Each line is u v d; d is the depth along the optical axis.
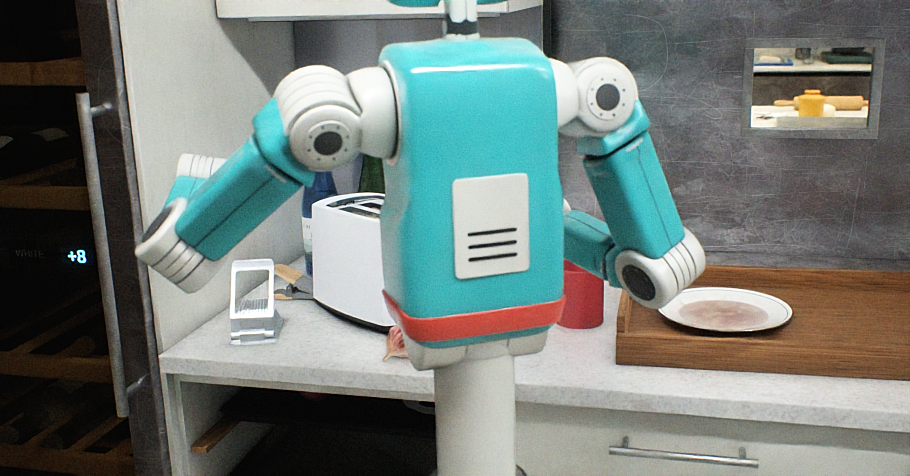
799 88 5.517
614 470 1.431
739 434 1.369
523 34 1.889
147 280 1.545
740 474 1.384
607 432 1.418
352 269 1.615
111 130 1.471
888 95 1.859
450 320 1.003
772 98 5.567
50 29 2.084
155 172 1.533
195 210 1.025
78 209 1.601
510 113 0.973
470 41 1.004
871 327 1.547
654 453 1.362
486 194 0.983
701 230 2.016
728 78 1.924
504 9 1.564
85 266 1.613
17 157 1.787
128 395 1.548
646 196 1.099
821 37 1.862
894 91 1.855
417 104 0.946
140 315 1.545
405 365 1.486
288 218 2.022
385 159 1.052
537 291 1.029
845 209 1.934
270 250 1.945
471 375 1.058
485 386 1.063
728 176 1.974
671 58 1.942
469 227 0.985
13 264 1.649
